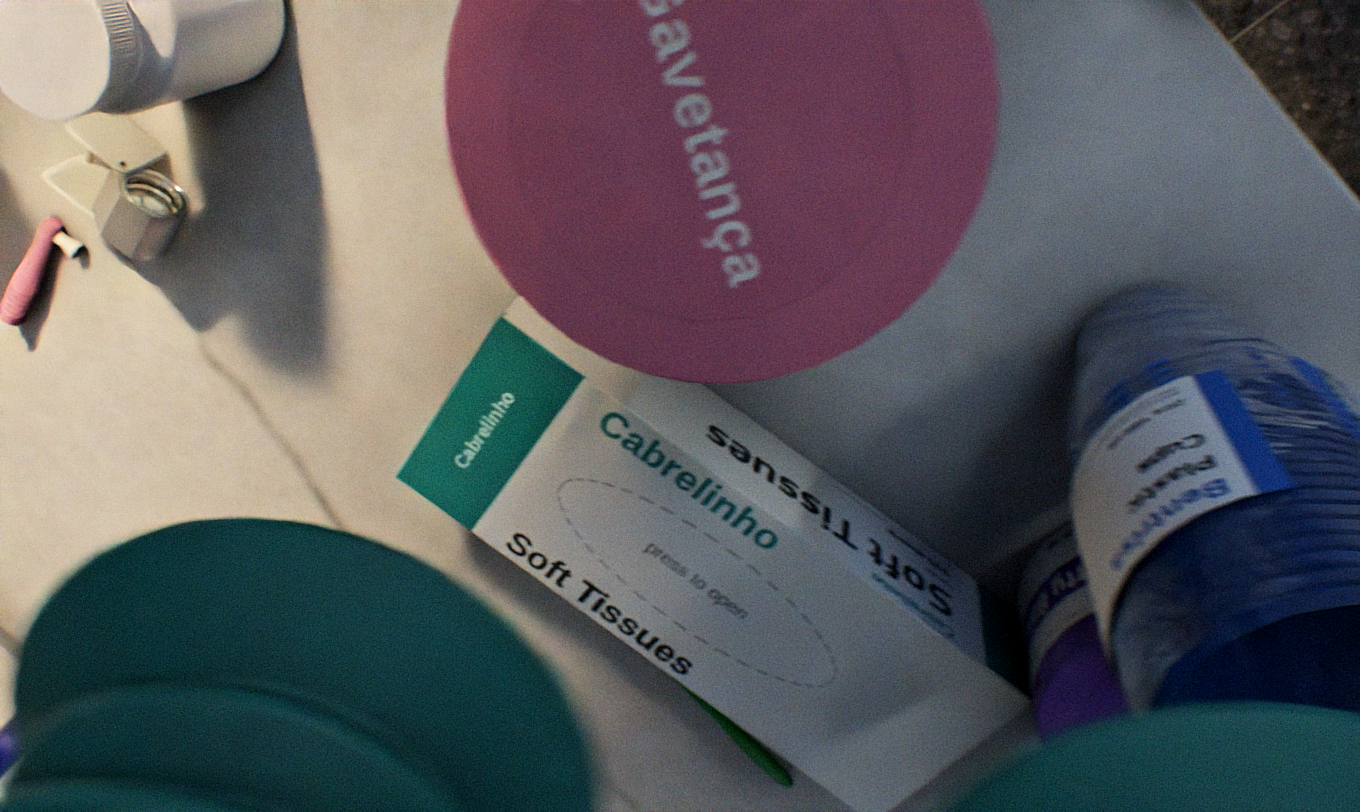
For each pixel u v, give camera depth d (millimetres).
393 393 435
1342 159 1140
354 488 463
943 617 361
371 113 385
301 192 407
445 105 215
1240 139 312
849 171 198
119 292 453
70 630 51
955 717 363
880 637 358
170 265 439
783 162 201
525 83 208
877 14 186
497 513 382
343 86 384
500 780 50
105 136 397
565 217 218
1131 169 323
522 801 51
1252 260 324
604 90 204
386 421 443
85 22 295
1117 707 323
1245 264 325
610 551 375
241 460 474
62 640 52
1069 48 314
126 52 303
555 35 203
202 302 443
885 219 200
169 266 440
